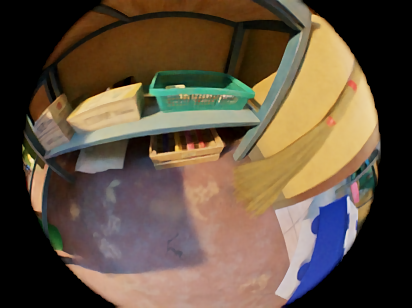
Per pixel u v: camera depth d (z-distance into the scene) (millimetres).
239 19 206
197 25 283
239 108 381
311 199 460
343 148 120
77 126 191
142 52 332
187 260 271
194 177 513
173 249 296
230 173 550
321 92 162
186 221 381
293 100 288
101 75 317
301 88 235
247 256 286
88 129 224
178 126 288
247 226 382
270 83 370
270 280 160
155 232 329
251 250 305
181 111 332
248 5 80
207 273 234
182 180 496
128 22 151
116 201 368
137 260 223
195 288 173
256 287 148
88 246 154
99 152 378
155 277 187
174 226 360
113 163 401
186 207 420
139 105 277
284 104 335
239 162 601
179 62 441
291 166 234
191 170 535
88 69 238
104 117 227
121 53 285
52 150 138
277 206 409
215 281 204
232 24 272
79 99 230
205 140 663
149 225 343
